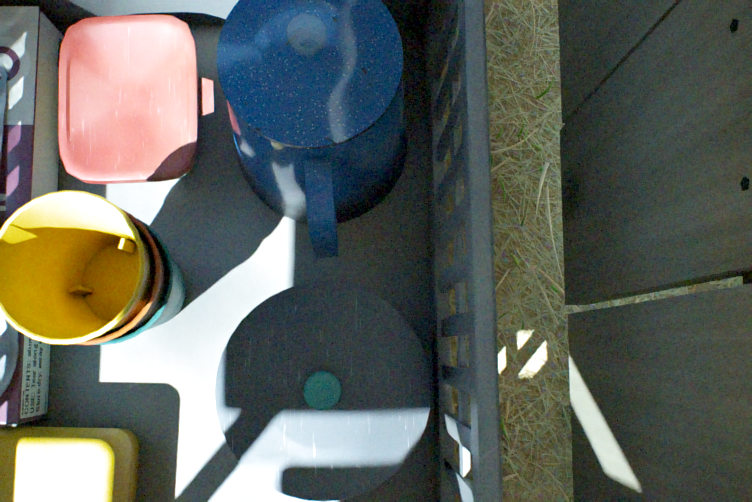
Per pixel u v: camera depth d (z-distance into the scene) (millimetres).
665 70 389
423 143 601
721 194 329
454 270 479
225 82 419
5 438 501
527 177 618
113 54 549
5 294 416
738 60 315
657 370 401
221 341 576
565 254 571
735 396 319
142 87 546
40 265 457
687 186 362
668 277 384
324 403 477
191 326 577
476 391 376
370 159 479
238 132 472
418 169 598
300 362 493
